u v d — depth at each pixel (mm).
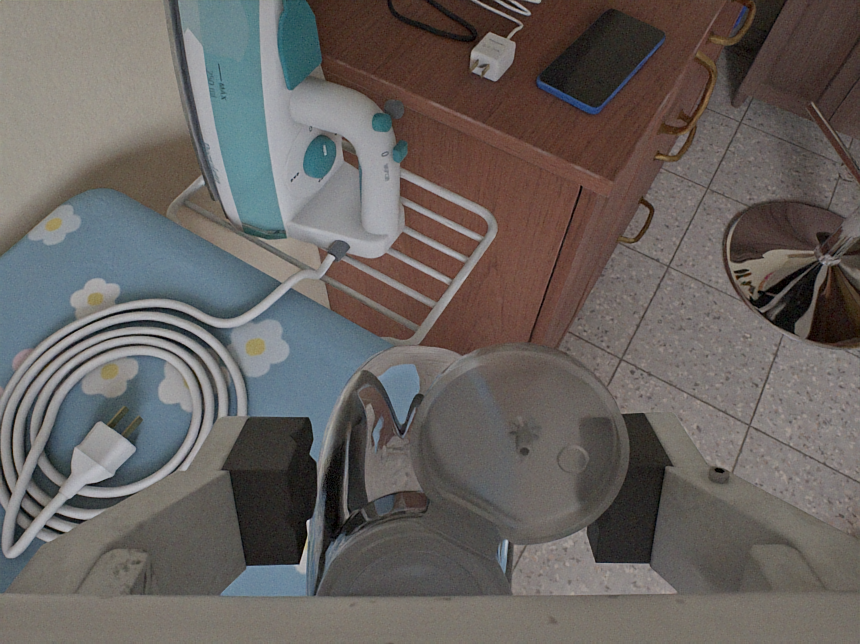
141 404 429
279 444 95
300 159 483
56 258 485
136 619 55
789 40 1611
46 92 502
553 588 1183
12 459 404
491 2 725
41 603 57
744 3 981
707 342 1455
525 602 57
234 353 450
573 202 653
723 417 1364
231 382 439
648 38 687
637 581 1193
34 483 395
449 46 683
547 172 641
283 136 454
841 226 1410
